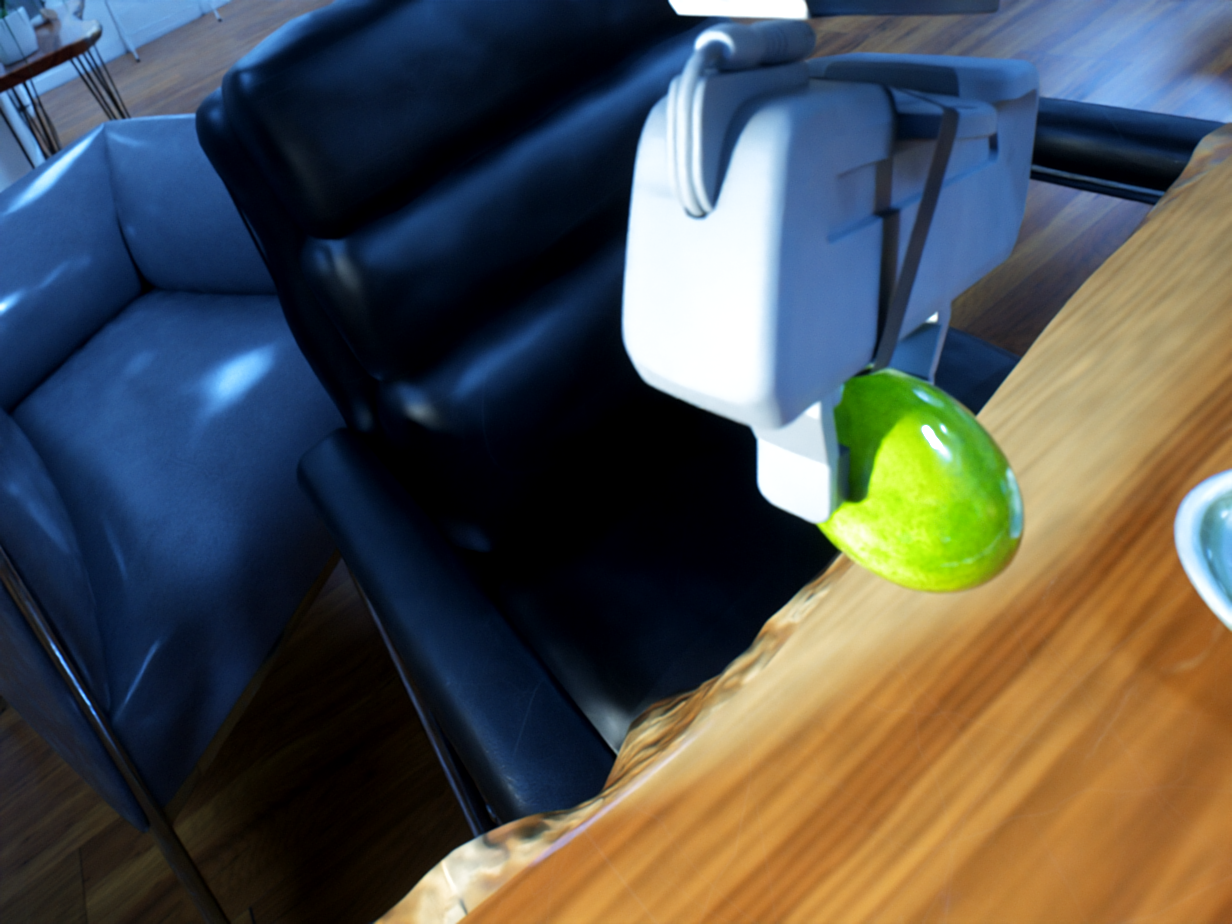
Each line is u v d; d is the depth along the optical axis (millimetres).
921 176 234
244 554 892
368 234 653
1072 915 228
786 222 176
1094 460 329
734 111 190
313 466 601
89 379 1179
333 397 716
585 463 664
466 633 440
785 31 203
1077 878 233
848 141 194
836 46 2156
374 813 977
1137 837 236
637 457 751
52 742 846
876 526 221
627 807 288
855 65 269
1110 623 281
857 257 200
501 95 678
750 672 311
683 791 285
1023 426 352
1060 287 1254
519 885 280
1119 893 228
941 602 306
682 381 189
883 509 219
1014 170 278
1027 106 271
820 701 293
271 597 896
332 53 651
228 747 1116
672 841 275
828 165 188
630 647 572
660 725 315
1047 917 229
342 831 973
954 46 1945
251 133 657
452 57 669
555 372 664
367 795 997
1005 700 274
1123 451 328
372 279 640
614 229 710
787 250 177
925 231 210
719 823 274
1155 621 277
